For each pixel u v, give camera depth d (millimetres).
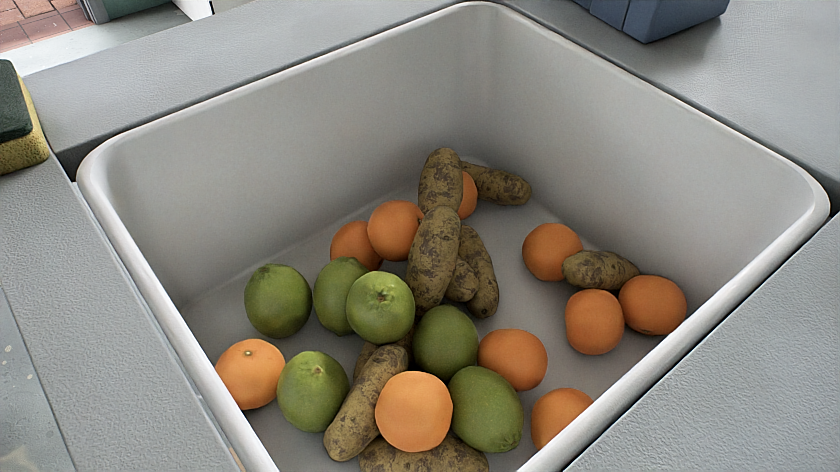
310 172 569
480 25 587
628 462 271
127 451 272
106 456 270
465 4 570
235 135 486
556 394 453
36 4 2416
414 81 586
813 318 326
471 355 484
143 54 501
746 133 441
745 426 283
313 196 592
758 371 304
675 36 532
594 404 294
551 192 636
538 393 510
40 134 407
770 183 430
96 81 473
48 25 2302
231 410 287
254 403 470
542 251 560
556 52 535
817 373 303
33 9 2387
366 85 547
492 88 631
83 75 479
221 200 518
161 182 468
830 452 275
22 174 398
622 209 563
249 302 505
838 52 518
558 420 436
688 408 289
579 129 558
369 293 457
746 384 299
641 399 293
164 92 464
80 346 309
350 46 515
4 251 352
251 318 510
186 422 281
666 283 518
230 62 494
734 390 296
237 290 580
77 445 273
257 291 501
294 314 510
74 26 2299
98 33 2264
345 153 585
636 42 524
